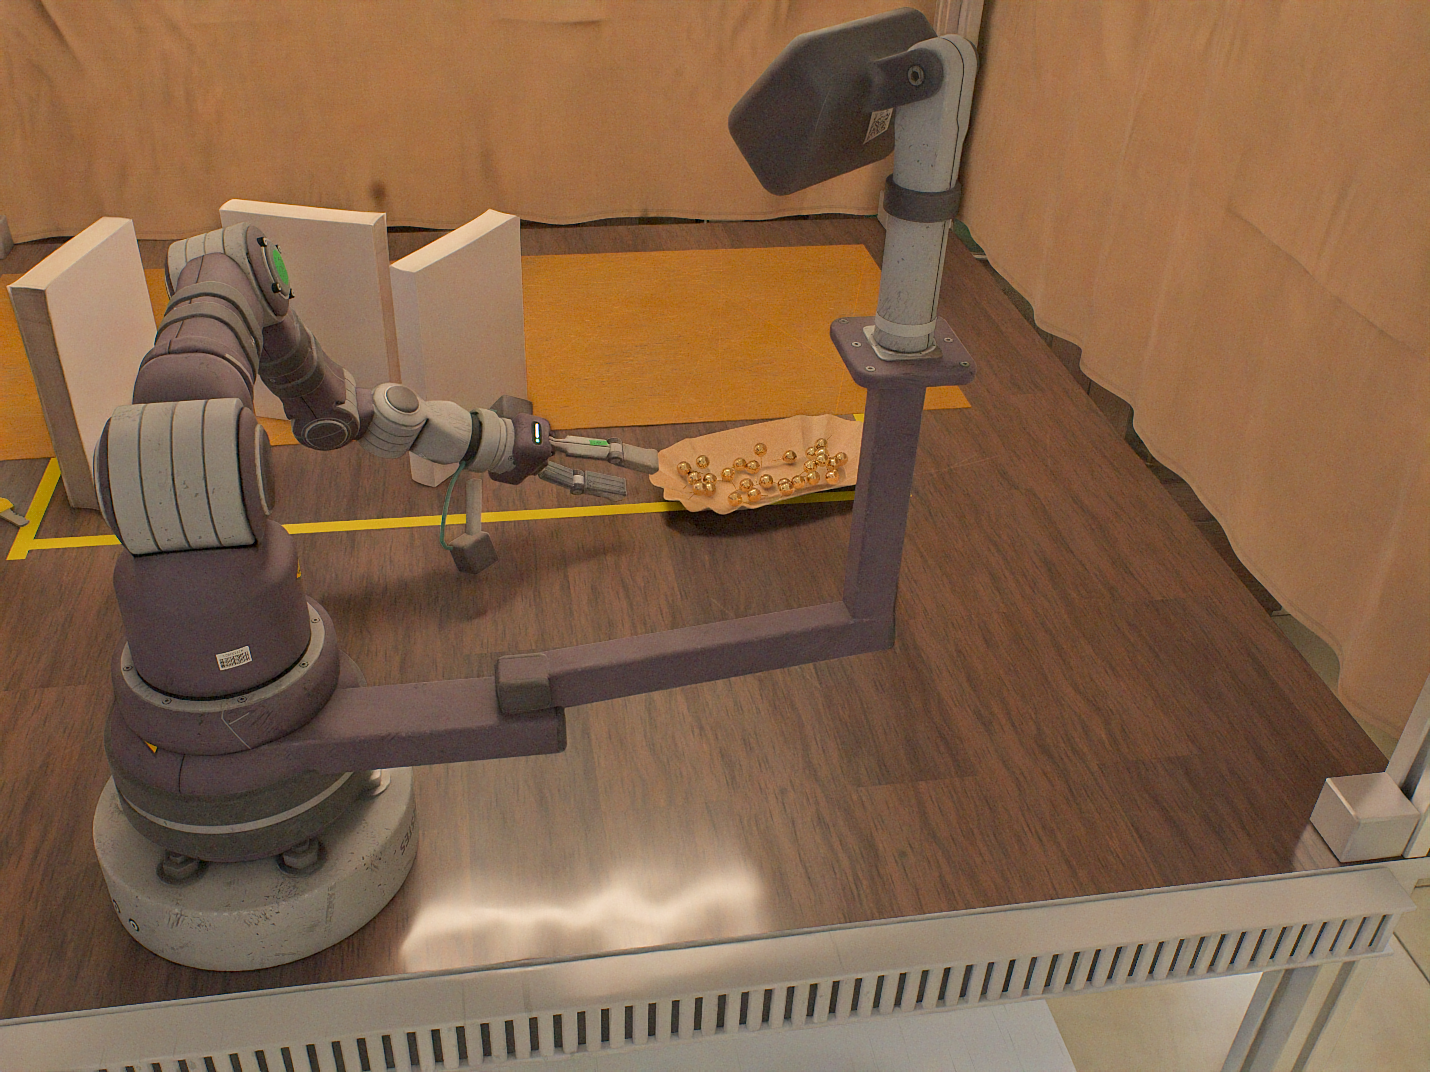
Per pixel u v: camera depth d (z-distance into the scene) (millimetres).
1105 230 1258
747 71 1481
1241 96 994
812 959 720
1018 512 1081
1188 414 1110
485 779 818
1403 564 834
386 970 702
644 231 1541
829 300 1400
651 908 741
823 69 562
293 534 1024
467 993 696
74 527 1022
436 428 926
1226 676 921
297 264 1072
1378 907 762
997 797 819
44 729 841
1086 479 1126
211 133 1434
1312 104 920
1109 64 1204
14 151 1410
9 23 1347
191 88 1404
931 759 845
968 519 1071
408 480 1091
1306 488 949
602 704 877
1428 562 818
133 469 586
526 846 775
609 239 1518
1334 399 911
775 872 765
